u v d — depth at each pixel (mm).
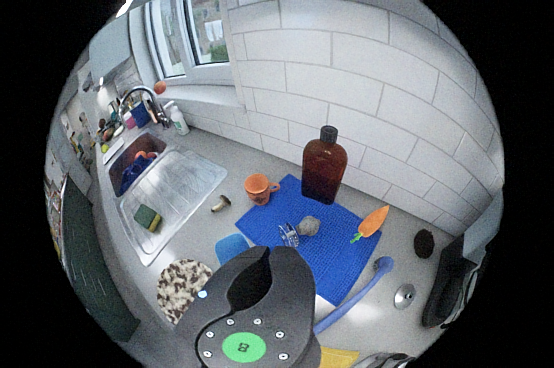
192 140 670
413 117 223
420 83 170
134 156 809
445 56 85
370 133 311
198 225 423
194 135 692
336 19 174
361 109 287
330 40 216
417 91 185
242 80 393
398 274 283
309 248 363
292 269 96
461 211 228
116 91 1350
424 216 343
